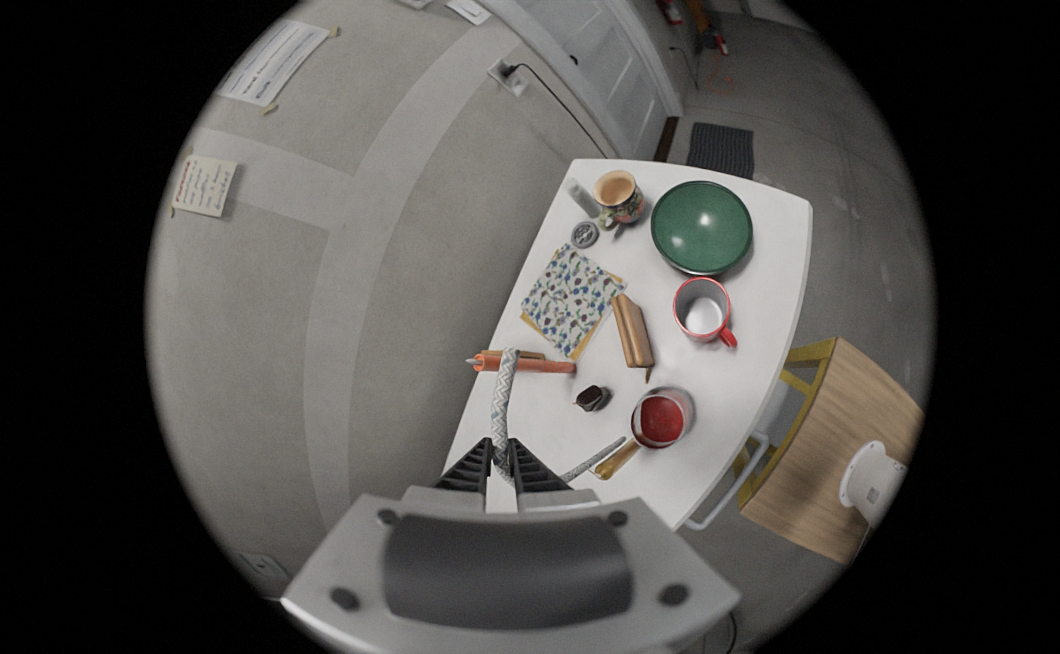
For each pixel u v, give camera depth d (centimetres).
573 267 52.3
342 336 46.3
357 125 30.6
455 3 22.7
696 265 34.6
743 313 31.1
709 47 96.8
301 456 41.0
